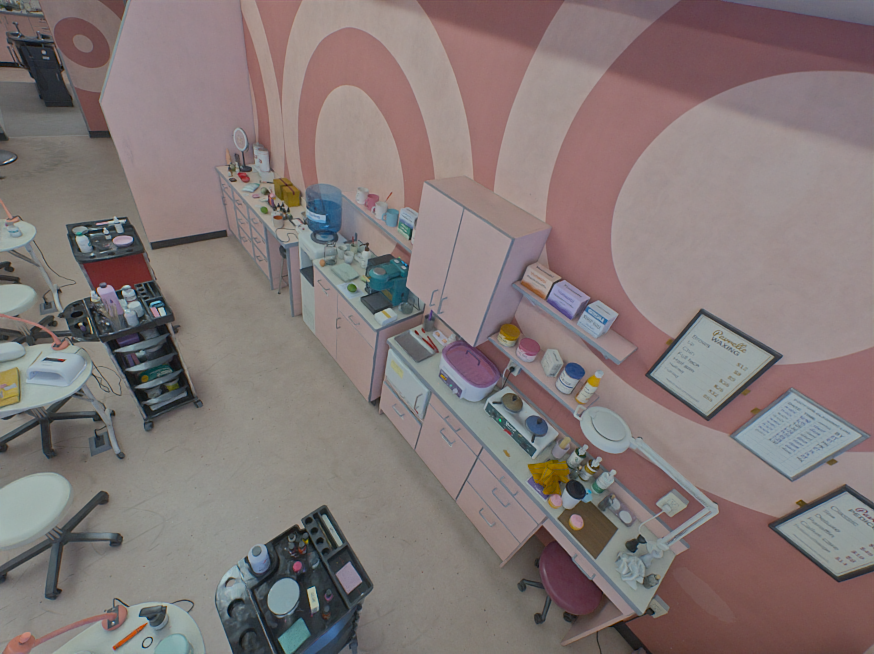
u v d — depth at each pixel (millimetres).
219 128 3740
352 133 2645
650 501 1776
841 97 964
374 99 2349
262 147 3716
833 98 974
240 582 1358
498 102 1706
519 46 1550
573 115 1477
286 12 2785
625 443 1512
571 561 2067
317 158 3141
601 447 1507
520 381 2175
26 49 5732
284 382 3073
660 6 1174
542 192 1684
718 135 1169
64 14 4834
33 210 4131
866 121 946
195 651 1334
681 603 1829
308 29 2643
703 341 1378
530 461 1969
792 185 1081
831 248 1063
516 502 1973
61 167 4901
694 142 1219
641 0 1205
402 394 2596
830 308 1104
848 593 1297
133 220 4334
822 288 1103
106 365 2889
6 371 1941
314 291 3062
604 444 1498
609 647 2148
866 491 1175
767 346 1241
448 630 2070
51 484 1806
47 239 3825
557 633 2152
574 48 1397
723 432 1435
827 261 1077
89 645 1297
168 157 3614
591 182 1507
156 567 2039
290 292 3450
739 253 1223
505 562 2283
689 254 1330
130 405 2688
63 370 1956
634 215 1426
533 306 1928
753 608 1567
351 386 3166
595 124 1427
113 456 2415
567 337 1832
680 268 1366
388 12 2030
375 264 2510
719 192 1212
